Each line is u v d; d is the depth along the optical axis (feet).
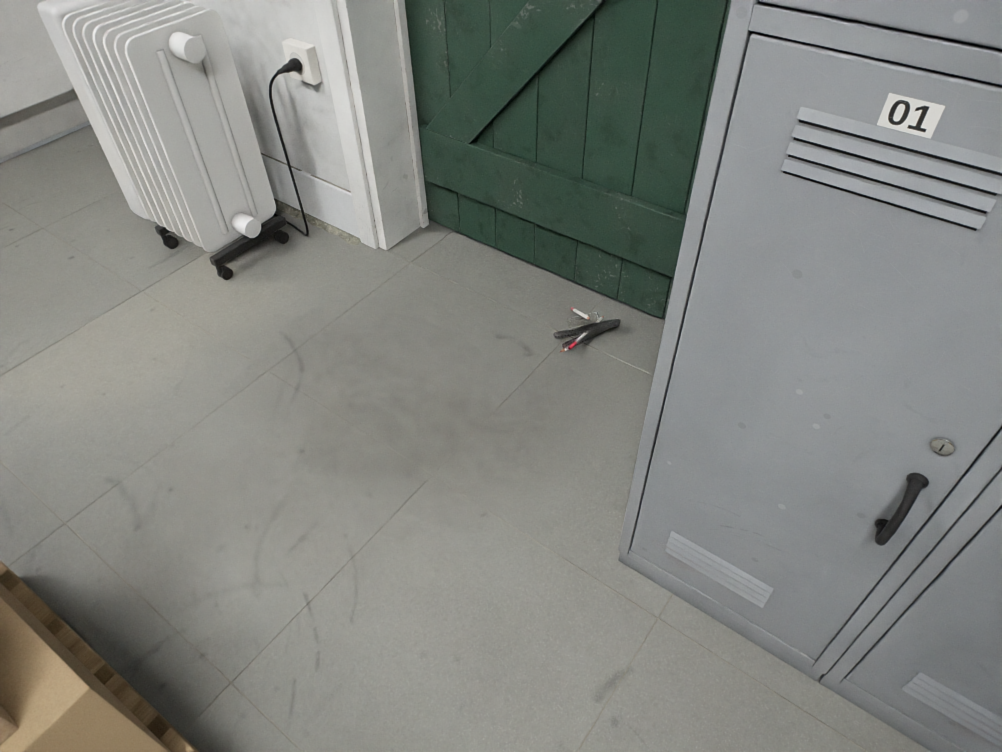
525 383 5.087
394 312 5.672
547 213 5.430
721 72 1.981
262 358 5.339
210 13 4.989
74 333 5.594
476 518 4.306
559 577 4.019
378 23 5.066
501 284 5.887
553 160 5.171
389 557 4.135
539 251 5.846
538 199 5.400
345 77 5.151
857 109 1.822
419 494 4.439
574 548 4.145
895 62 1.725
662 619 3.830
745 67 1.932
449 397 5.011
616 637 3.767
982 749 3.050
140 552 4.201
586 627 3.810
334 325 5.581
